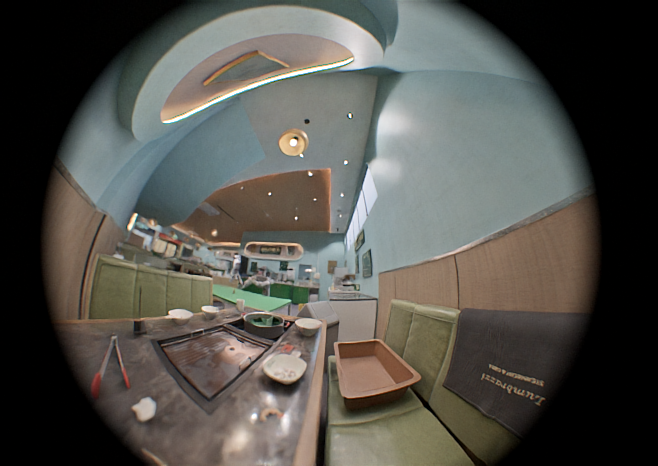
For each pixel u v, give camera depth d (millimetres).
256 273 4903
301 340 456
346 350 636
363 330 1179
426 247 581
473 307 177
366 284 1874
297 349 368
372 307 1268
